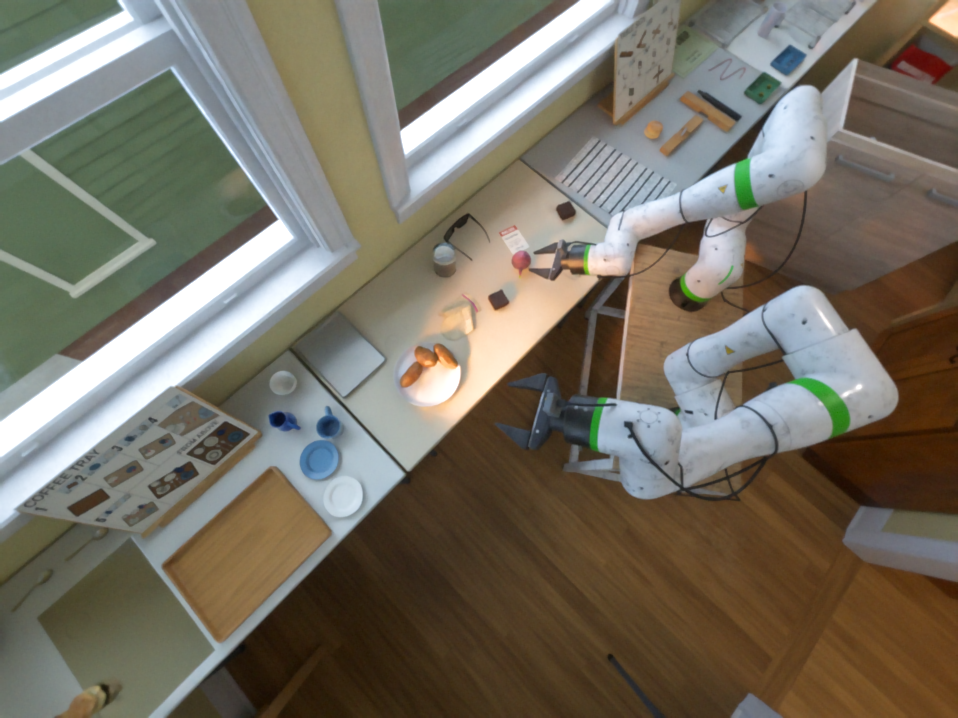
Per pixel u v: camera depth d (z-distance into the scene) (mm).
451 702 1626
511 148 1459
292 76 694
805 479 1943
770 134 915
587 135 1588
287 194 897
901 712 1669
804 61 1756
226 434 1108
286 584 1081
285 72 680
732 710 1651
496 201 1478
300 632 1680
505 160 1489
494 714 1619
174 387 945
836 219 1832
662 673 1681
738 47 1769
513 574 1774
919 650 1740
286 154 779
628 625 1730
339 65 743
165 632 1039
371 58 767
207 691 1507
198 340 1008
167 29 574
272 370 1257
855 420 674
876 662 1721
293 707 1603
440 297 1353
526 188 1501
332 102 787
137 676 1008
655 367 1361
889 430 1521
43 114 540
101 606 1051
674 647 1711
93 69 547
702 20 1798
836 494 1927
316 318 1292
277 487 1147
